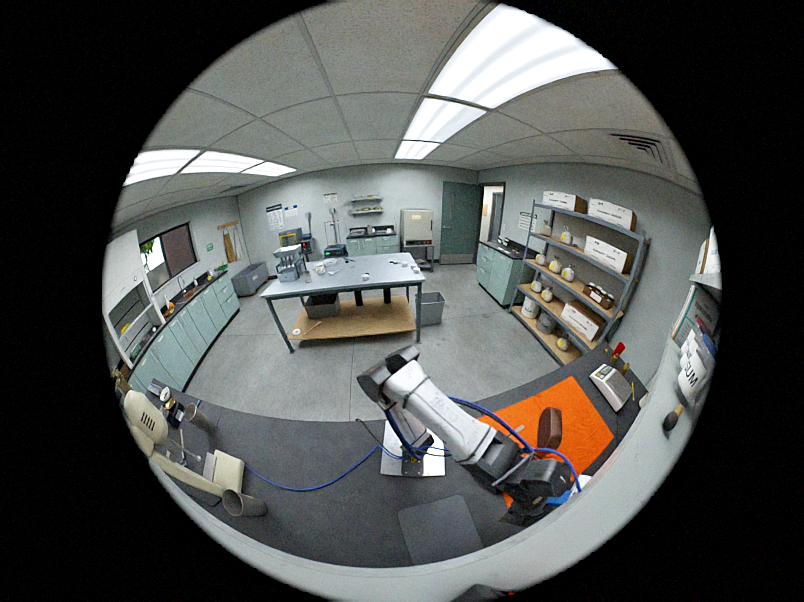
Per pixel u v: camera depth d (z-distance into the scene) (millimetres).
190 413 263
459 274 3987
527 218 2445
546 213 2028
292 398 1401
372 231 3463
